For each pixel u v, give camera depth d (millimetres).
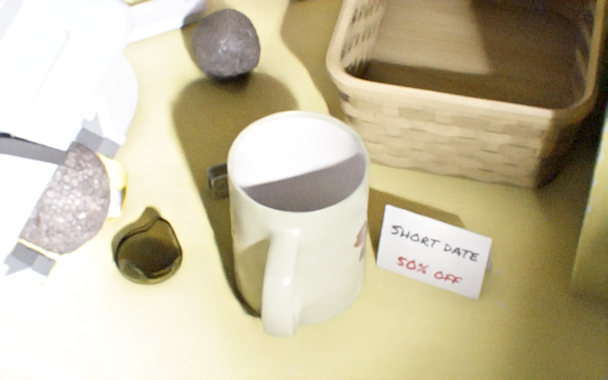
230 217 1091
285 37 1230
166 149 1140
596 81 1048
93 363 999
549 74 1189
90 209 736
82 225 738
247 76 1197
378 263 1055
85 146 750
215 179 1085
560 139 1060
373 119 1082
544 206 1096
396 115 1072
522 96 1172
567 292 1039
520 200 1101
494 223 1085
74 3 666
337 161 1016
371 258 1062
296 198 1060
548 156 1076
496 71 1192
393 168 1124
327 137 1005
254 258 982
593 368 994
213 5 1259
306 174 1040
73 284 1047
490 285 1044
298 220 935
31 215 729
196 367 996
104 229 1083
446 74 1190
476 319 1023
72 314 1029
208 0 1264
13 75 654
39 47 664
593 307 1030
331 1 1262
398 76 1189
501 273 1052
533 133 1050
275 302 930
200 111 1169
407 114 1065
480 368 994
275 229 941
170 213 1094
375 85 1046
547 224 1084
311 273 977
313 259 966
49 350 1007
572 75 1174
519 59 1202
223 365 997
